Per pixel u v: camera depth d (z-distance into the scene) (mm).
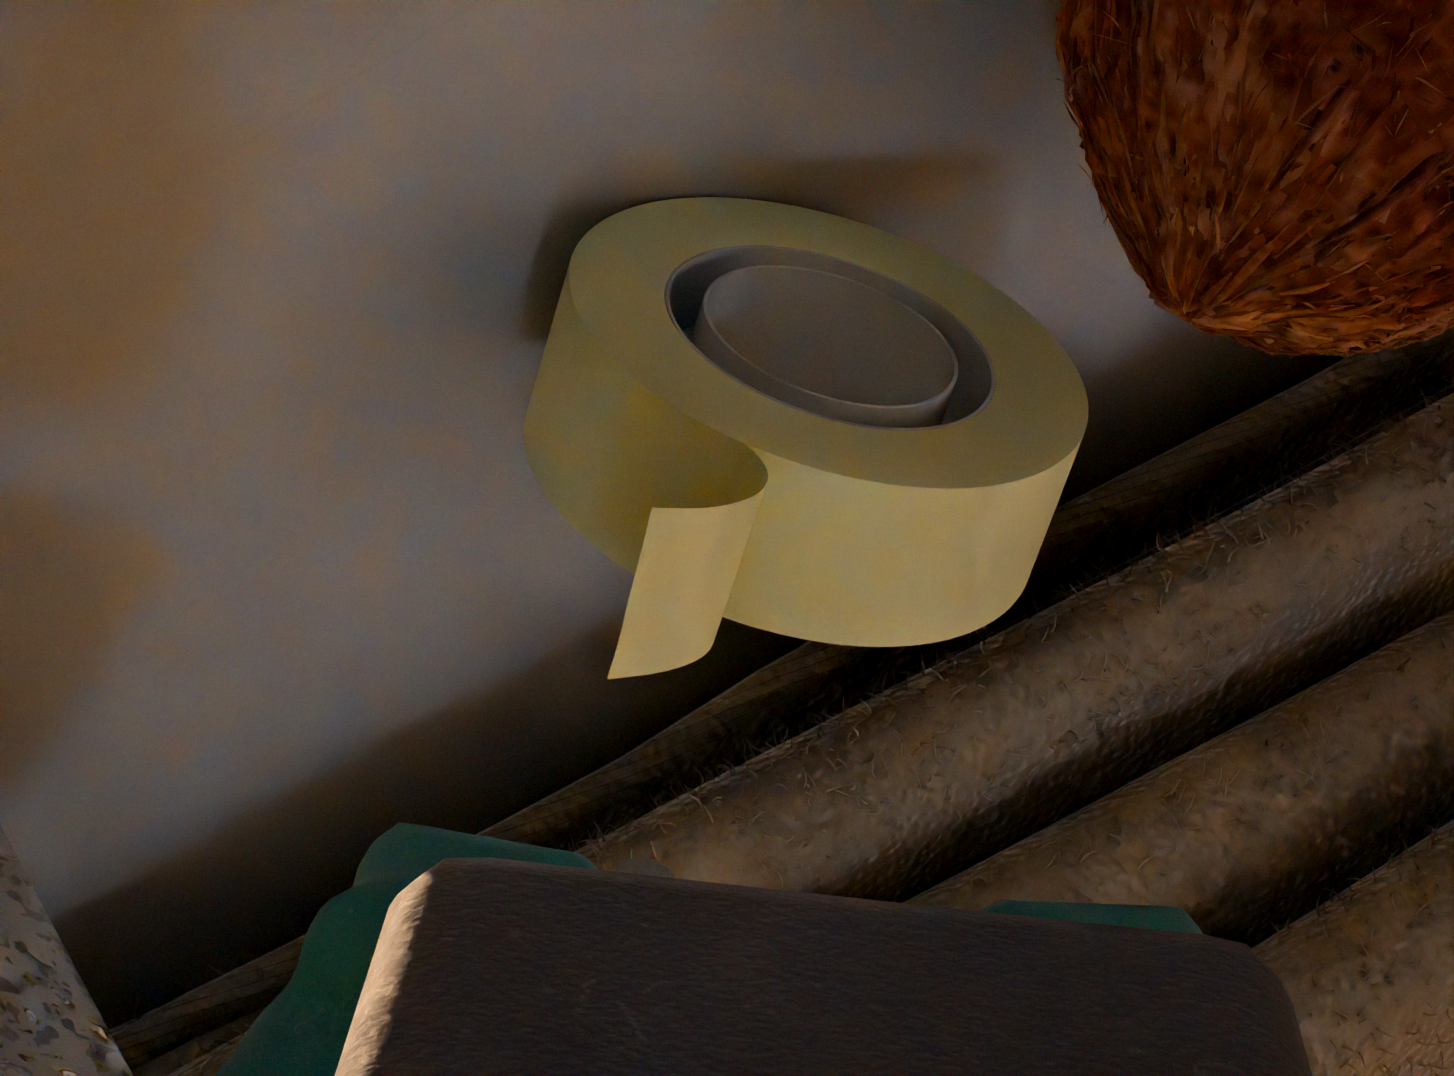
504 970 109
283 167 336
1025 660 374
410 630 381
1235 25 318
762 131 362
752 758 374
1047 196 389
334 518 366
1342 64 314
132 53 319
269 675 375
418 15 332
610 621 396
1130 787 374
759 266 353
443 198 347
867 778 368
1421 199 317
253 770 382
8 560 348
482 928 112
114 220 330
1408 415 423
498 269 356
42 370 336
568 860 195
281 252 342
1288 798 371
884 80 366
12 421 338
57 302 332
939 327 357
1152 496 408
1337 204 320
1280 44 315
